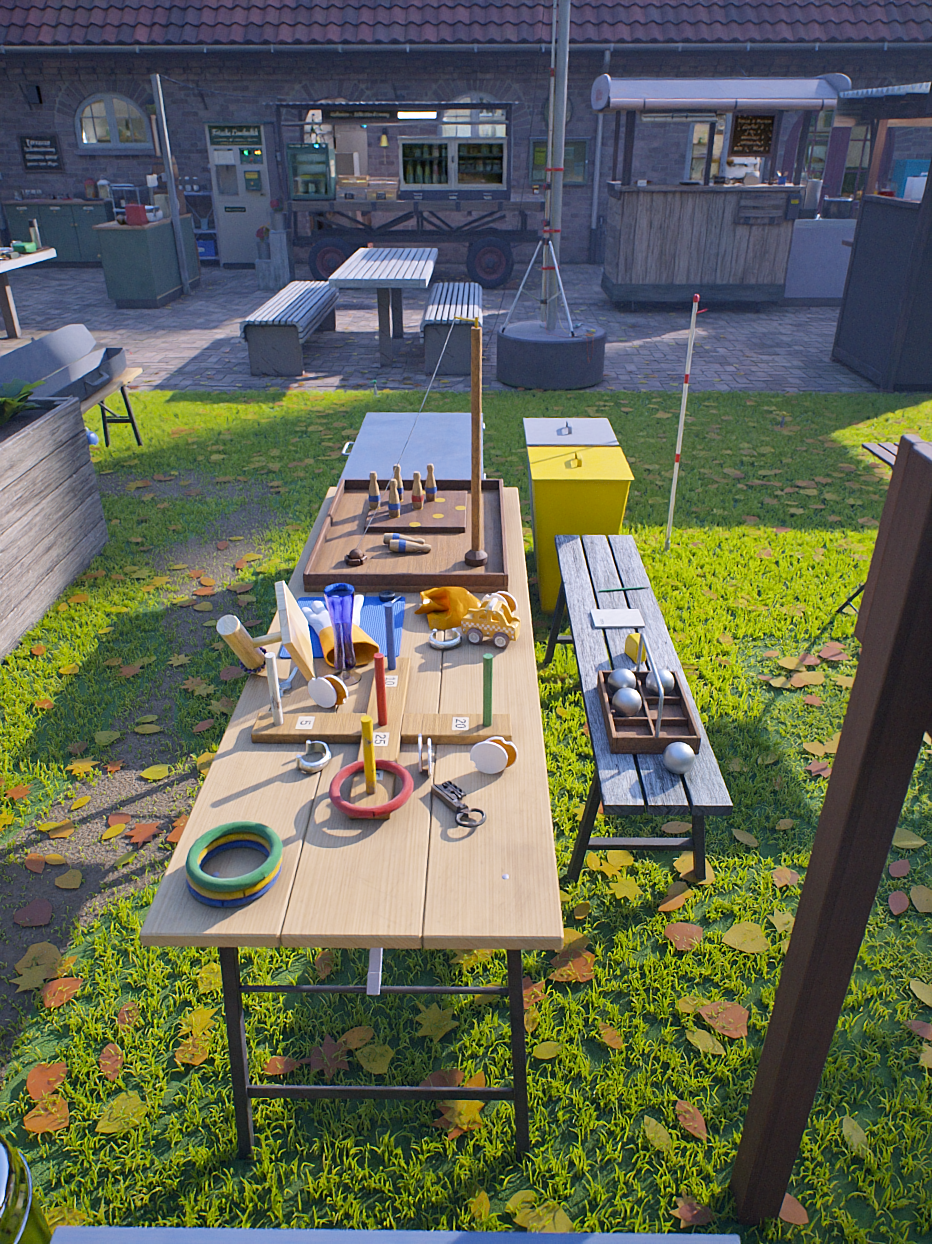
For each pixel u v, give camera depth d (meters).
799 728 2.952
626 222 9.340
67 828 2.532
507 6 11.980
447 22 11.884
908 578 0.983
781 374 7.299
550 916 1.273
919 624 1.008
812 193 9.592
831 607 3.682
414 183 11.071
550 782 2.687
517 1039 1.558
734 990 2.045
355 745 1.629
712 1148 1.737
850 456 5.408
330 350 8.134
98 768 2.780
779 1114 1.453
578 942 2.154
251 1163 1.713
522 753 1.607
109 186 12.414
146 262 9.859
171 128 12.688
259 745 1.630
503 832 1.426
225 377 7.242
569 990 2.024
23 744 2.891
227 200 12.530
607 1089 1.844
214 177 12.390
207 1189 1.659
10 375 4.476
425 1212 1.635
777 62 12.148
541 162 12.826
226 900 1.280
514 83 12.372
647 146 12.723
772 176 9.945
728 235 9.387
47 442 3.666
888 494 1.183
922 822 2.537
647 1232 1.583
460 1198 1.654
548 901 1.297
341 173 15.634
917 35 11.702
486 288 11.335
